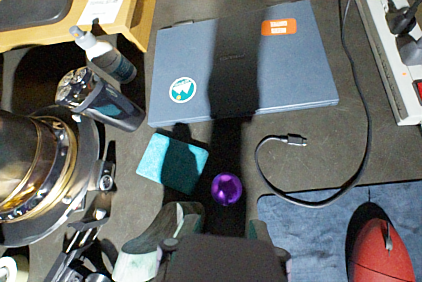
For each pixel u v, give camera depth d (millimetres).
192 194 326
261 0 461
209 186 331
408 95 289
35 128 341
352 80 350
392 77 310
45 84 497
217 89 372
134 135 394
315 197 293
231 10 468
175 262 62
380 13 347
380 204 276
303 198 296
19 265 329
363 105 331
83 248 307
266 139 337
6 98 506
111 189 359
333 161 309
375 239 241
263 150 336
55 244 345
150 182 353
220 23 431
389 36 328
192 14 488
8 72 543
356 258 243
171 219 240
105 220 334
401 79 299
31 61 541
